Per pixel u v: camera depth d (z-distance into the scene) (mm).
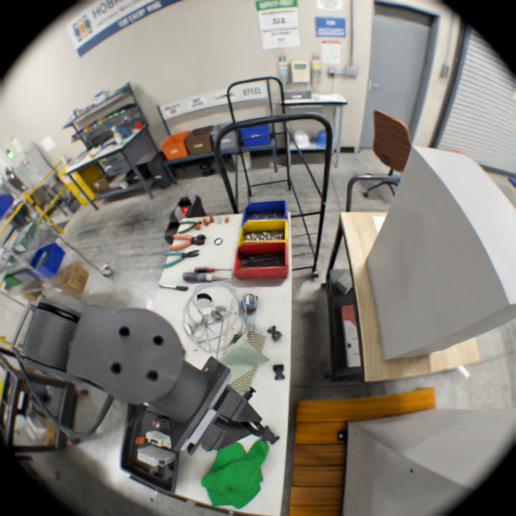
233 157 2556
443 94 1575
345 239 889
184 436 142
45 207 3533
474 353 482
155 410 483
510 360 854
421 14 924
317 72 1798
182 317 688
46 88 1564
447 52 1112
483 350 1000
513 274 168
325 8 1153
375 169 2385
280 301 671
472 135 1813
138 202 2787
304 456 875
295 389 1214
